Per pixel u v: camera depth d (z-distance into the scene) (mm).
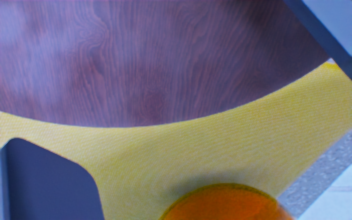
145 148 331
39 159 95
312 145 349
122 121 220
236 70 215
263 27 208
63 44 214
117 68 221
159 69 223
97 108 219
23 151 93
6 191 83
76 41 216
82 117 216
